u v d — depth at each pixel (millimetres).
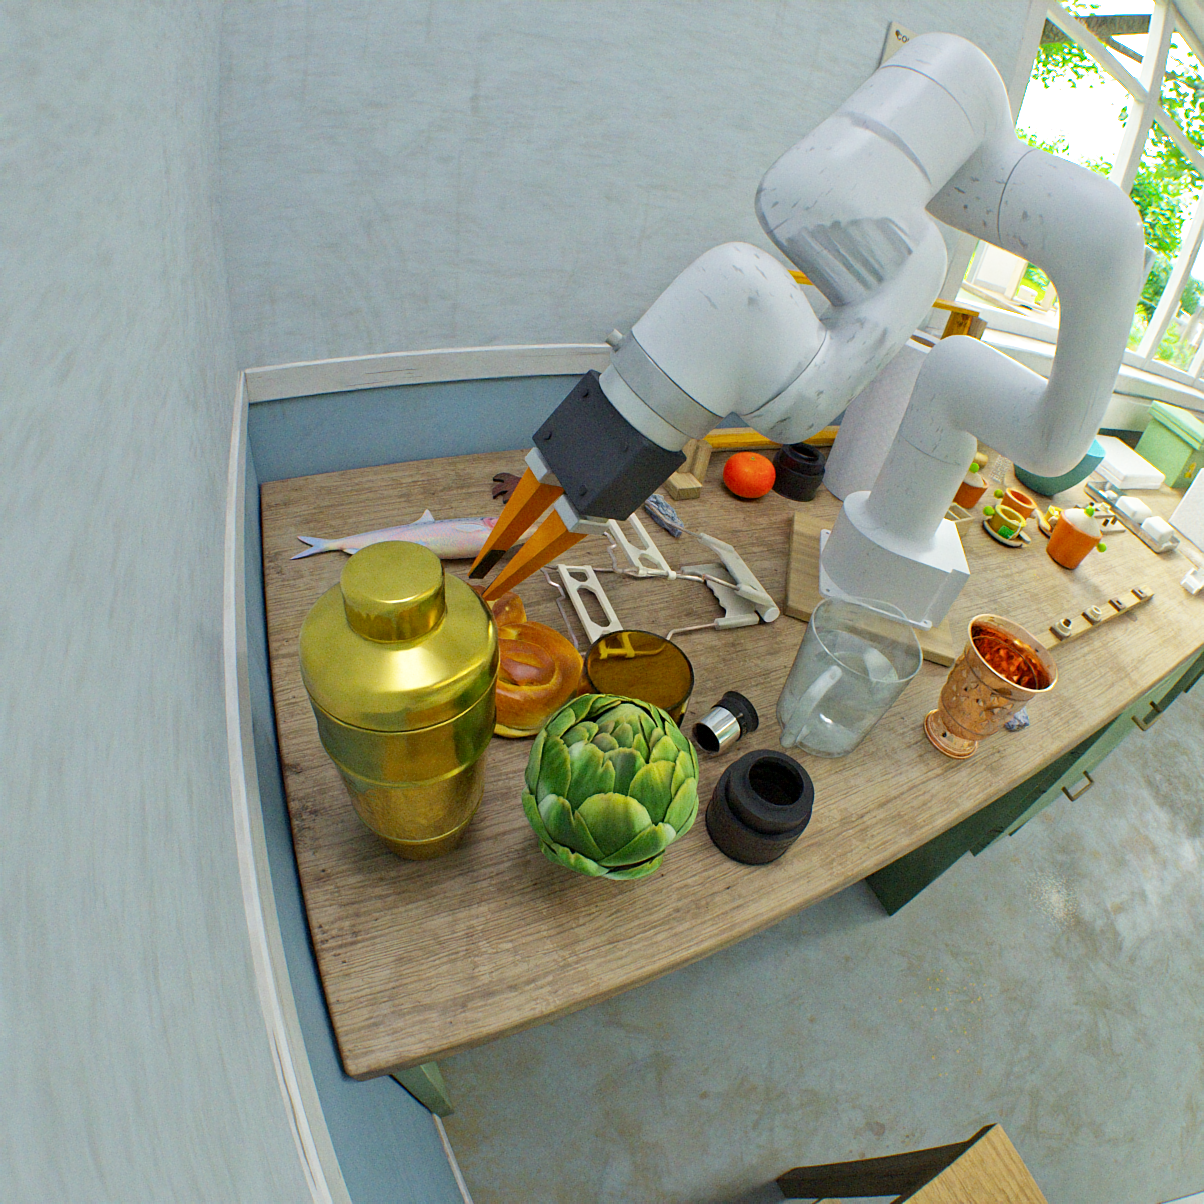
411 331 635
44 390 114
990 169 317
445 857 406
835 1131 980
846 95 603
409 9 400
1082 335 338
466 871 402
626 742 309
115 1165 66
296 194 485
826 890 432
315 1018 295
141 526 195
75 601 128
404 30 413
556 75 497
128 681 159
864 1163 716
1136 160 891
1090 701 627
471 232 586
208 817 215
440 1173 602
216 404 408
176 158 252
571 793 315
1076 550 808
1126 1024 1140
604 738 311
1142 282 5084
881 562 610
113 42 116
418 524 614
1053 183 288
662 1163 920
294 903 350
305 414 646
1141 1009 1168
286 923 307
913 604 627
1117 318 321
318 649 272
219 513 377
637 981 377
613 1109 983
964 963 1260
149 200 206
